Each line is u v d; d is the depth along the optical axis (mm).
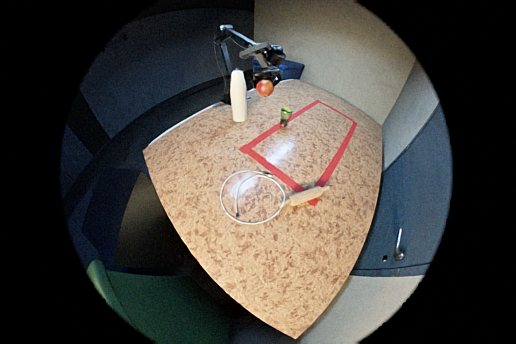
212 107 868
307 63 1726
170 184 508
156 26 1214
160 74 2448
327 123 797
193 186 508
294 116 811
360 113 1000
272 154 611
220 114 807
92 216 370
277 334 376
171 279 608
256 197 491
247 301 279
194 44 2469
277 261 361
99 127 1716
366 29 580
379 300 165
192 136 683
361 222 419
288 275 332
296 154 616
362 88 1336
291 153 619
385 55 668
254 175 545
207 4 1361
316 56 1511
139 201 578
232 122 751
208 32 2396
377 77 1012
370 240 521
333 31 958
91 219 356
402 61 511
